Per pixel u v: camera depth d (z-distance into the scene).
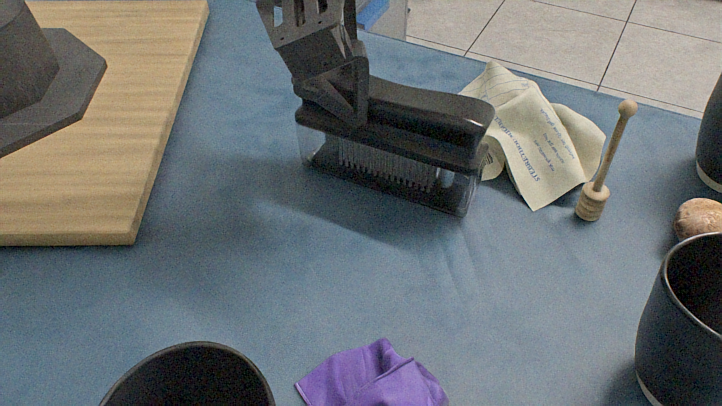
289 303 0.443
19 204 0.487
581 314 0.437
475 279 0.459
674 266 0.359
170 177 0.533
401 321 0.433
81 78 0.591
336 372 0.398
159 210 0.506
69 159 0.524
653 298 0.343
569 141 0.510
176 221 0.498
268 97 0.614
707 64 1.894
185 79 0.623
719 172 0.497
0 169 0.516
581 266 0.467
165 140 0.558
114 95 0.587
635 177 0.532
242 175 0.535
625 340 0.422
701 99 1.771
